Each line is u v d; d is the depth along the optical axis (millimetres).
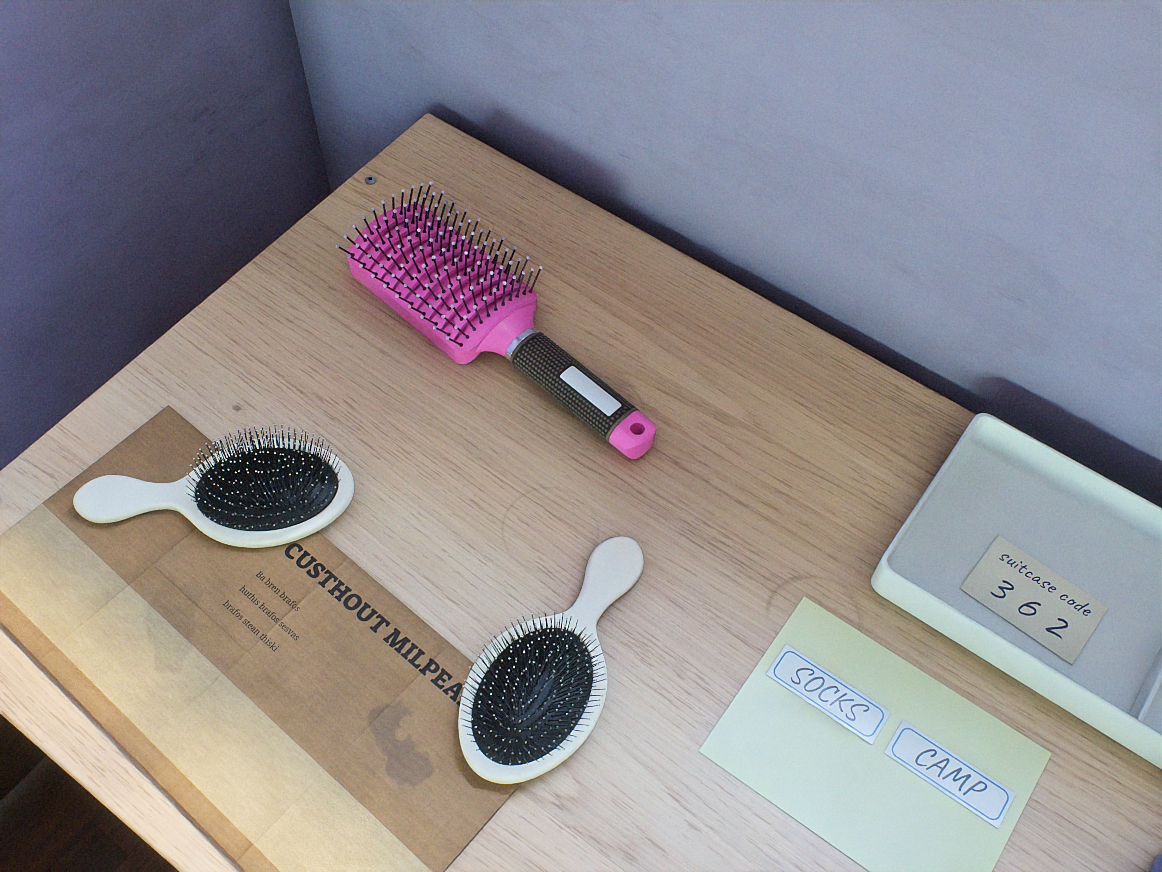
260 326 746
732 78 674
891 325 737
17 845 1095
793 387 730
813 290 759
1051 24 534
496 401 719
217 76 874
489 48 789
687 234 798
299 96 964
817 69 632
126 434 699
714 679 624
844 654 633
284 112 958
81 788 1125
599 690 606
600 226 800
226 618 632
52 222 816
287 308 754
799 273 756
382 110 922
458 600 645
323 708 606
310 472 666
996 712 618
